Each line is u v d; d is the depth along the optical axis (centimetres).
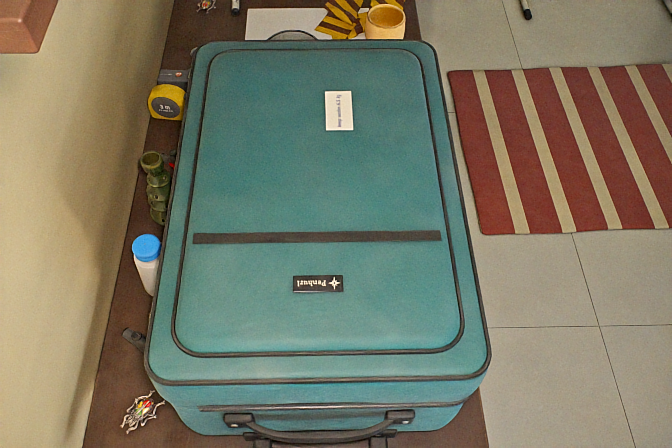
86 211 83.7
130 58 104.4
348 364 56.9
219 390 57.1
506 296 166.1
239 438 74.8
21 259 65.3
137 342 75.3
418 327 58.1
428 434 75.4
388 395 59.3
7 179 62.6
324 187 67.7
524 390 151.0
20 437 64.6
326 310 59.1
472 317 59.8
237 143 71.3
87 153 84.4
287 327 58.0
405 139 71.8
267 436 64.6
